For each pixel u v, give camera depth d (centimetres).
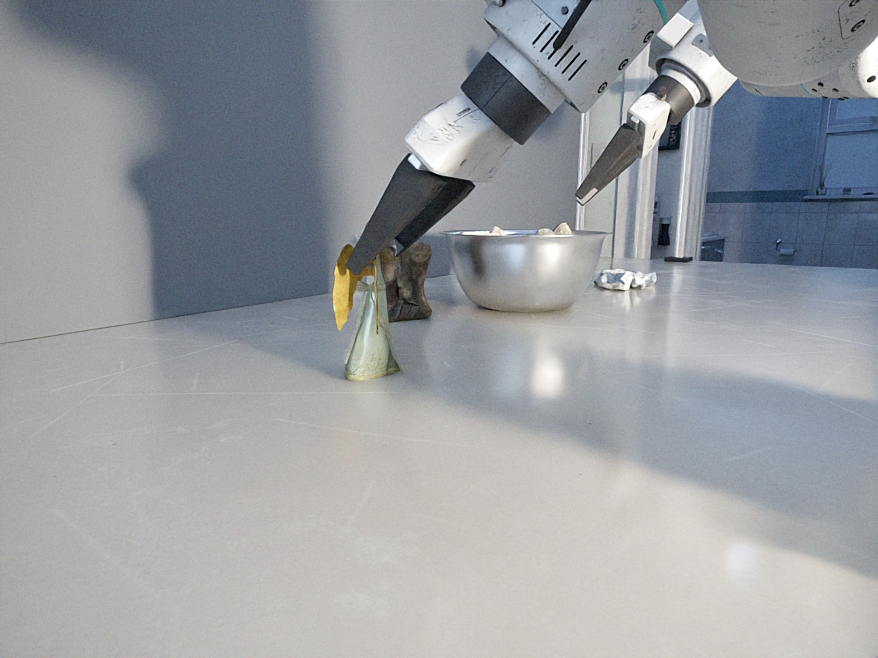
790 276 116.8
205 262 75.7
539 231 84.5
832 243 456.9
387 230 41.0
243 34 76.1
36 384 44.6
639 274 102.6
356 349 45.9
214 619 18.8
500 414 37.7
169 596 19.9
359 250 42.9
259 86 79.0
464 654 17.3
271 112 81.0
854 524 24.4
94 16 61.7
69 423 36.3
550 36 34.1
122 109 65.1
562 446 32.6
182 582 20.7
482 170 43.5
